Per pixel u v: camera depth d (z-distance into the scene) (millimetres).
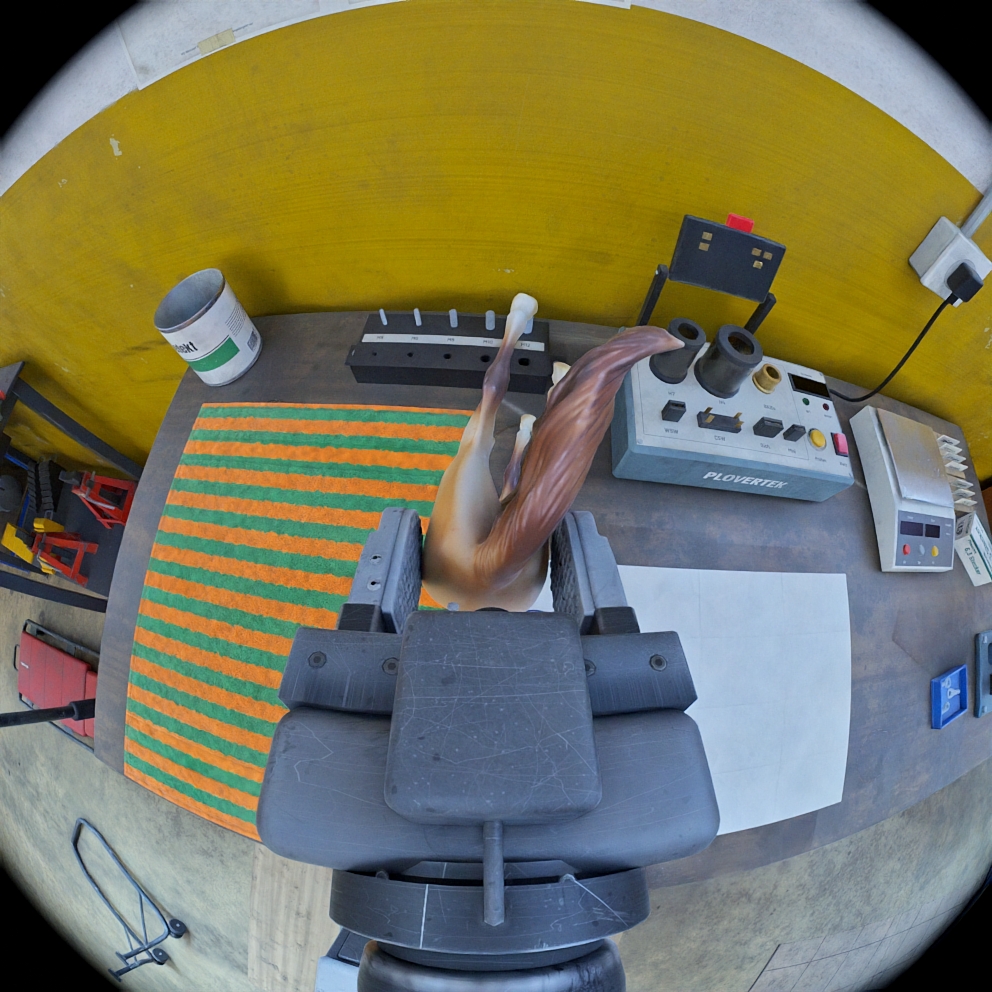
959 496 379
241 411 409
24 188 164
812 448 336
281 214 341
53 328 435
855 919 655
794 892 782
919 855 716
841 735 294
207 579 341
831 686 315
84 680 899
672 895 838
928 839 740
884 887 694
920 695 300
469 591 137
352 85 213
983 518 389
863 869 764
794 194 258
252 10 117
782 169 238
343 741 68
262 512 368
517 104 238
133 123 177
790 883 802
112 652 307
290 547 356
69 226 260
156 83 148
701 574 358
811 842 252
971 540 336
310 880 370
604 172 293
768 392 354
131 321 469
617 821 58
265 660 318
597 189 312
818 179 232
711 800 60
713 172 267
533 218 354
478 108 243
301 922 337
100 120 152
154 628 319
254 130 237
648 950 752
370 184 317
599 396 108
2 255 234
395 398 420
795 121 188
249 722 296
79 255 312
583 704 58
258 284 438
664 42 161
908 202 201
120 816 805
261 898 346
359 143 272
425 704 56
